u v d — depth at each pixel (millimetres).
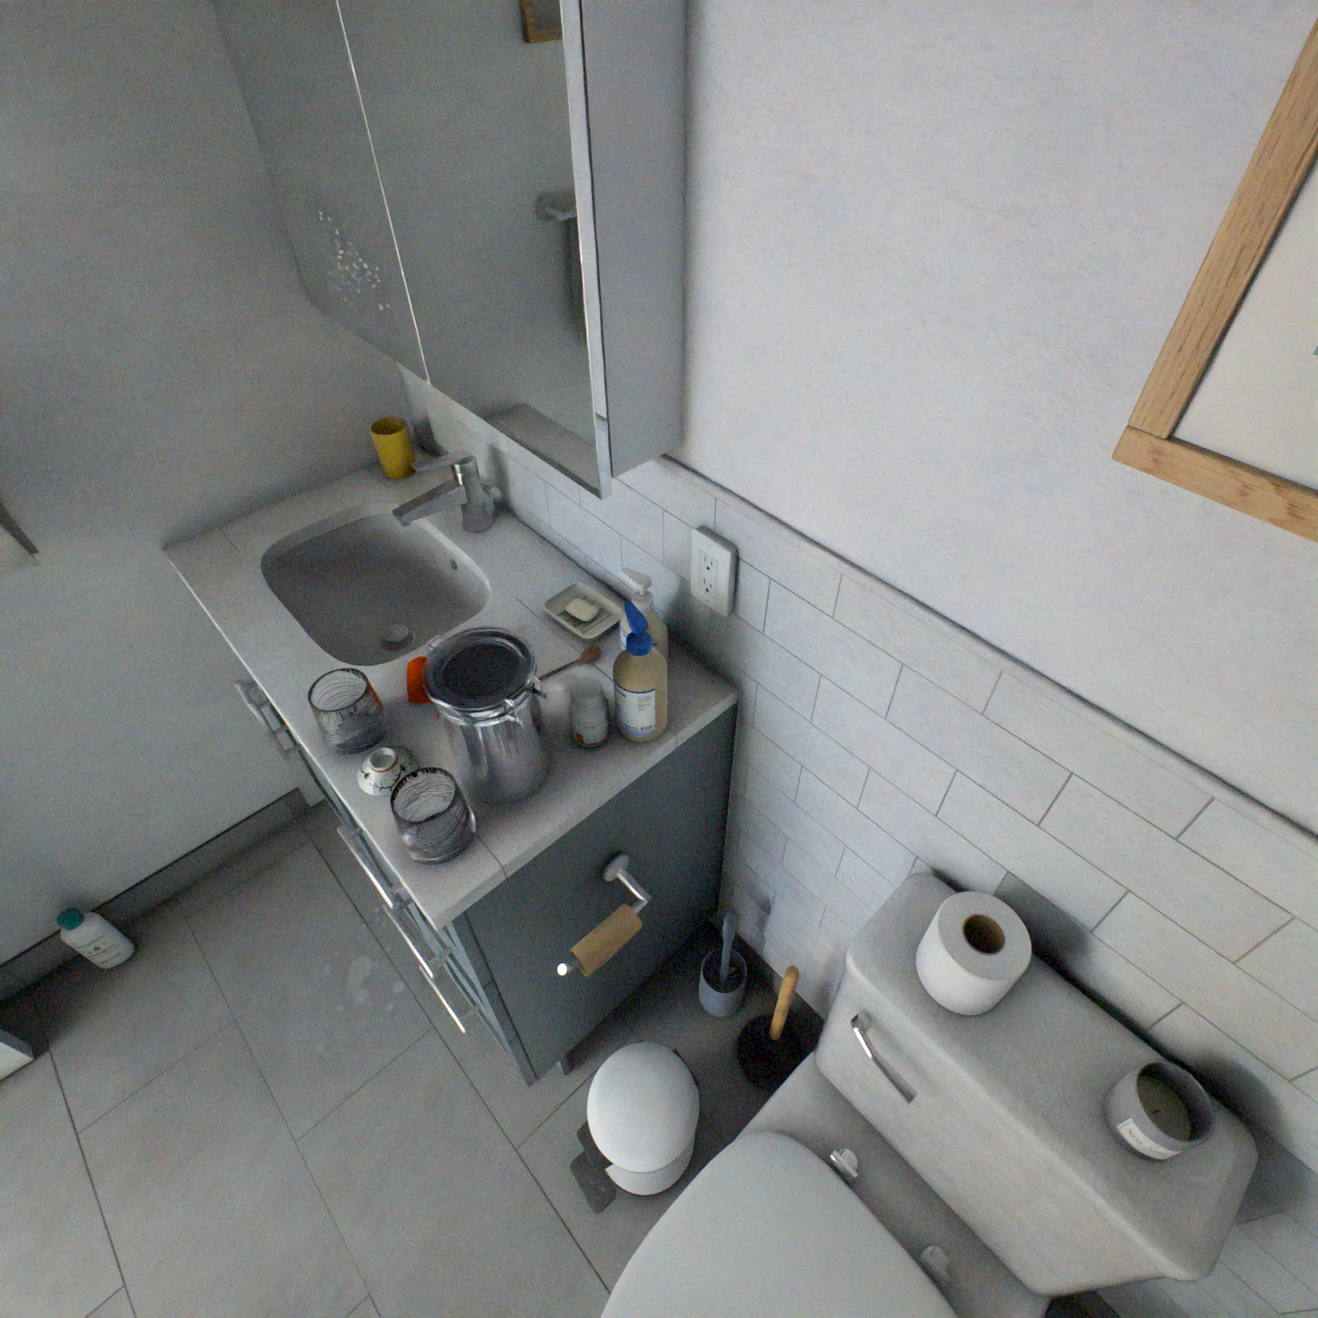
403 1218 1366
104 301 1135
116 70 1016
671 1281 957
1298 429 473
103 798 1553
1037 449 618
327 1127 1464
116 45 1004
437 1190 1395
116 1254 1328
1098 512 606
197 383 1278
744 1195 1019
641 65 655
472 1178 1408
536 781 987
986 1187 918
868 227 632
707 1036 1582
